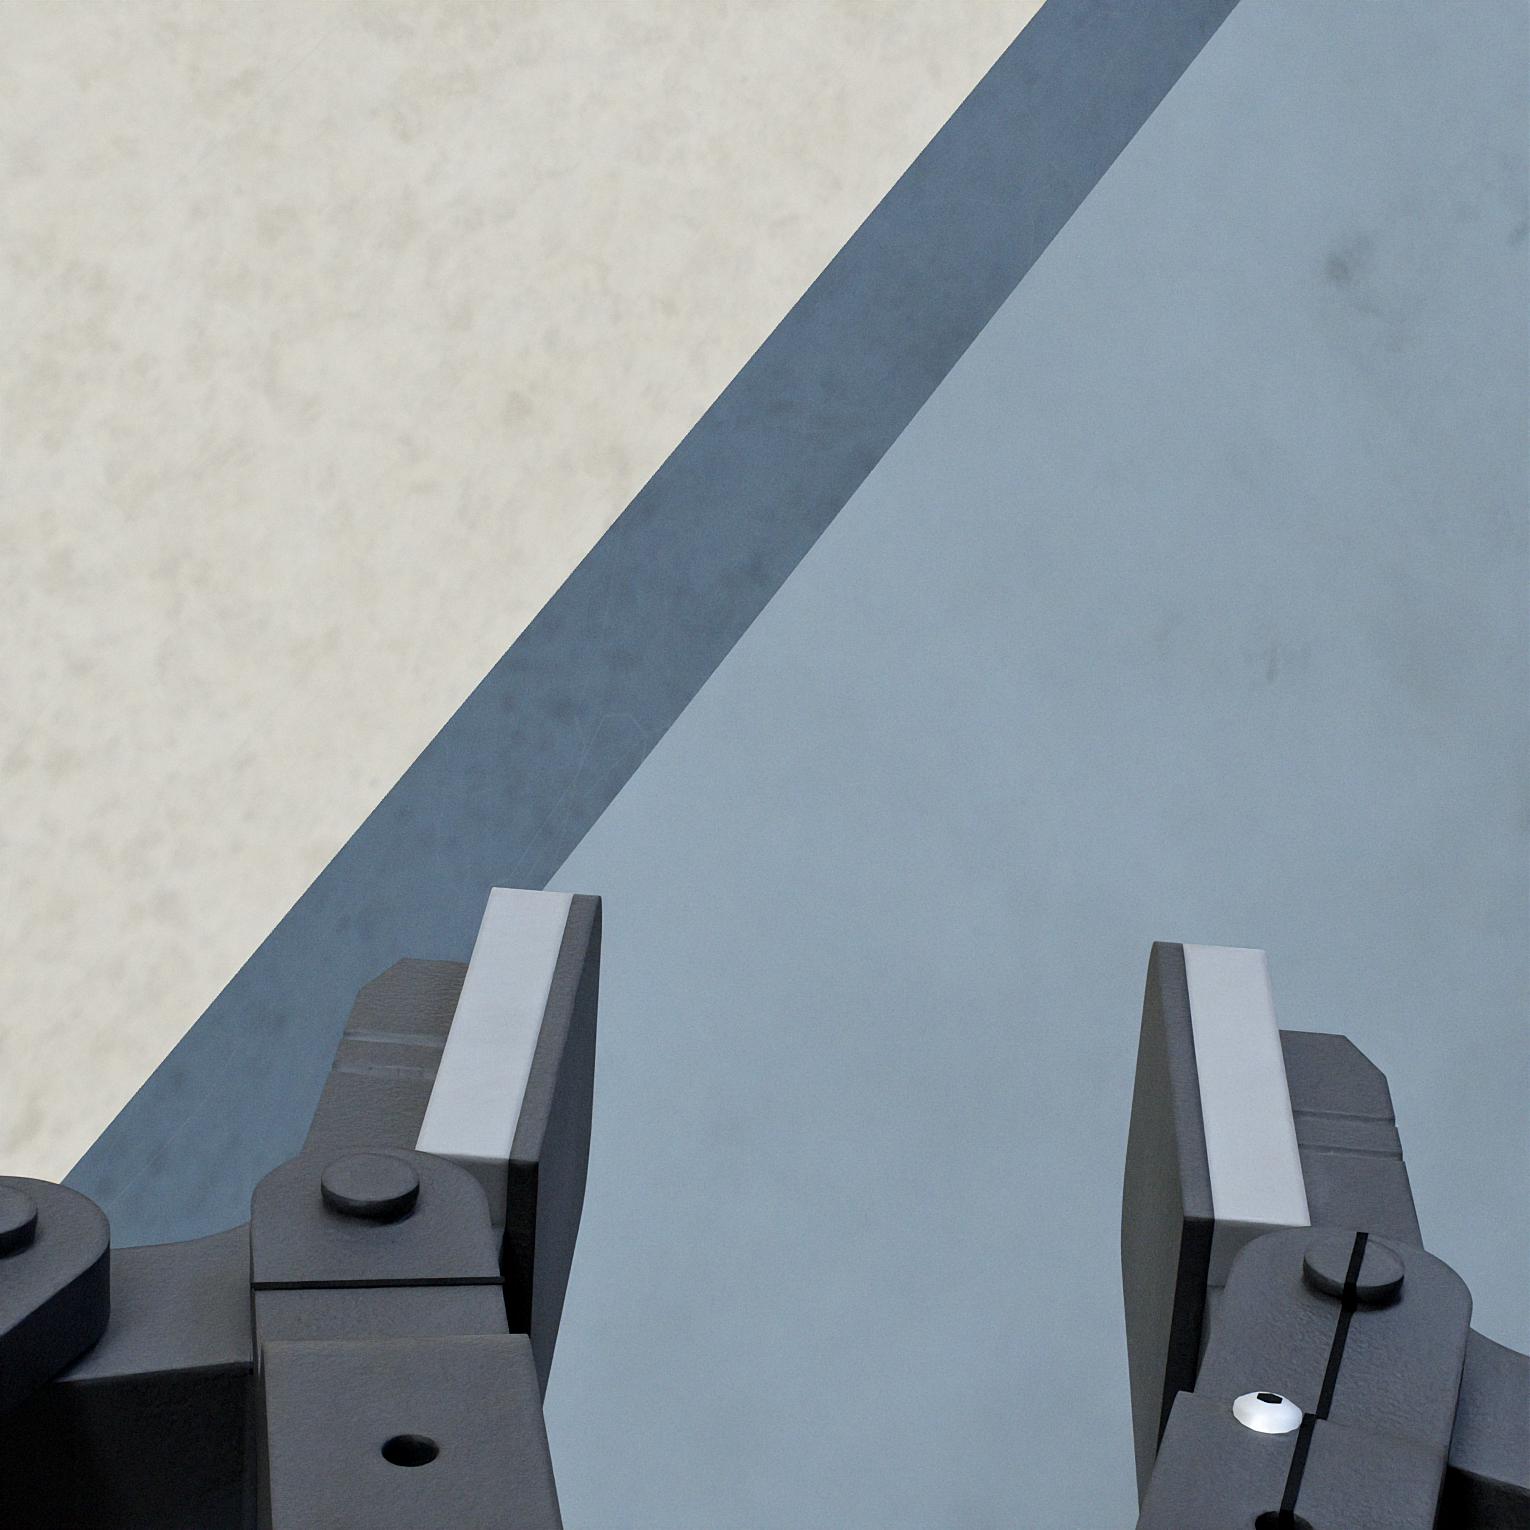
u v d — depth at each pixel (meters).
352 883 0.488
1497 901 0.603
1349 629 0.598
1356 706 0.595
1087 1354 0.537
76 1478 0.186
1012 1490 0.525
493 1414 0.165
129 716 0.476
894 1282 0.521
